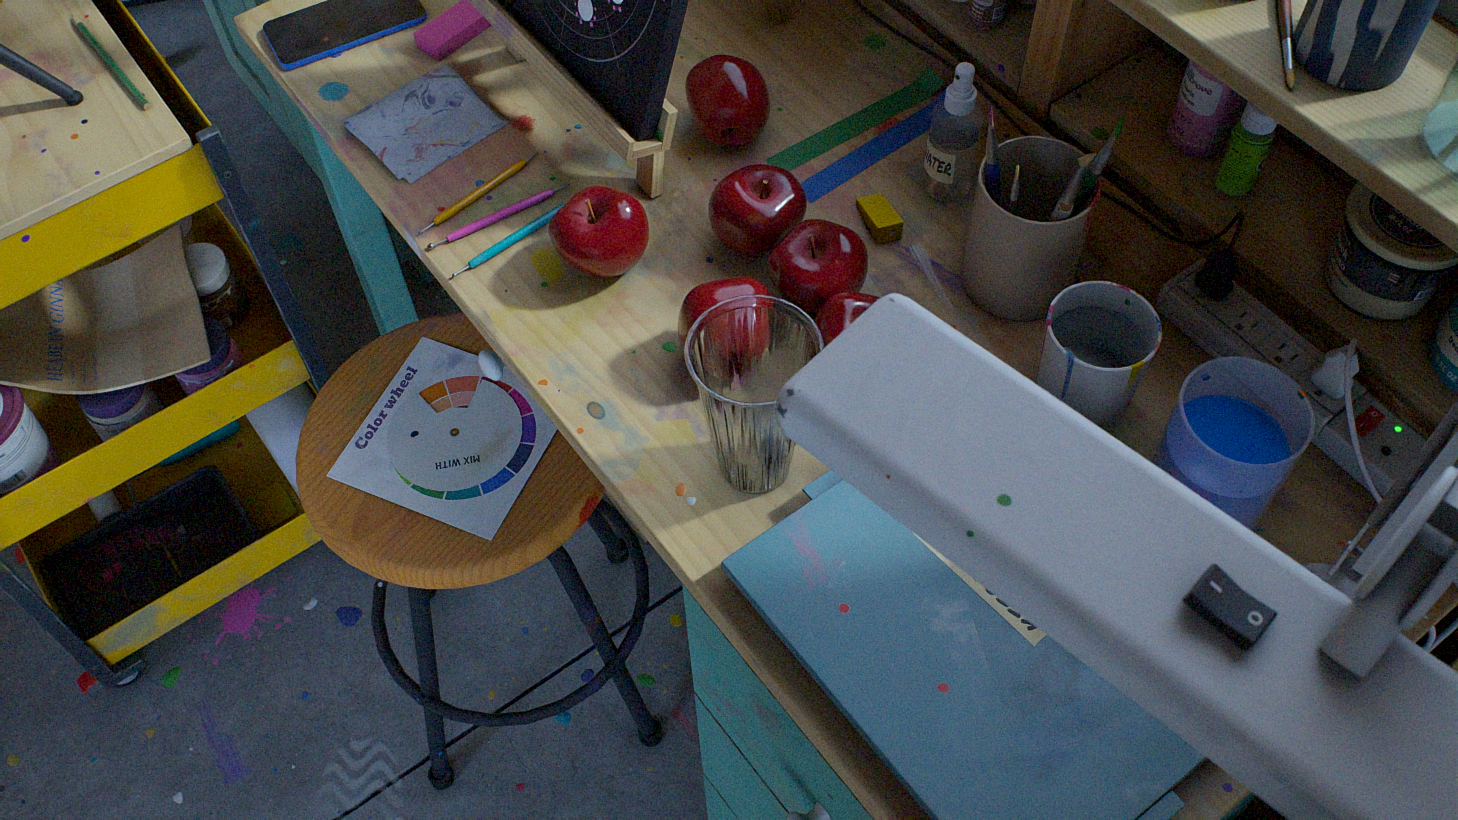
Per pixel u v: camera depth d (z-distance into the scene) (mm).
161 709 1726
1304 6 935
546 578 1826
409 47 1308
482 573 1225
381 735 1704
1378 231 1041
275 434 1744
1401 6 827
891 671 905
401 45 1310
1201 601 352
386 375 1345
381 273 1635
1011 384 401
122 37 1408
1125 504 377
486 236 1168
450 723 1712
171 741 1702
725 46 1302
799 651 914
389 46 1309
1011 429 392
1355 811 328
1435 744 336
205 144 1206
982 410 396
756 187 1119
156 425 1422
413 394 1328
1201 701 345
